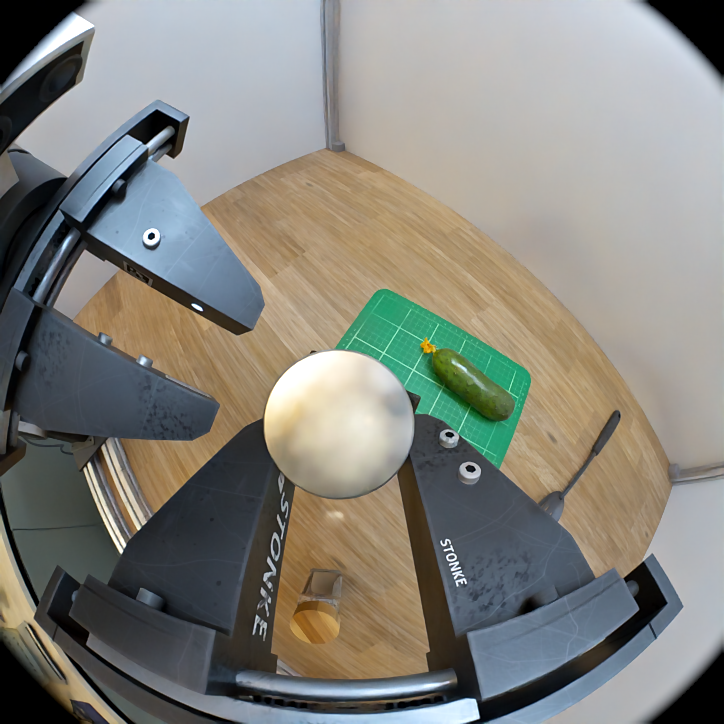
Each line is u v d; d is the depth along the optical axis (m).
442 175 0.471
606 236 0.283
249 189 0.536
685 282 0.186
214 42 0.177
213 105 0.317
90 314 0.401
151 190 0.056
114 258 0.060
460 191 0.470
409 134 0.440
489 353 0.397
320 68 0.371
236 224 0.486
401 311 0.416
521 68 0.175
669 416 0.304
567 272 0.396
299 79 0.376
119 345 0.377
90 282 0.391
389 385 0.068
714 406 0.184
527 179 0.336
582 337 0.424
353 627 0.247
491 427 0.356
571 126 0.201
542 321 0.429
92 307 0.408
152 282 0.072
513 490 0.057
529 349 0.407
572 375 0.394
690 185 0.097
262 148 0.500
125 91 0.149
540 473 0.333
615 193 0.221
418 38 0.220
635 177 0.174
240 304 0.082
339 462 0.065
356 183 0.545
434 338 0.401
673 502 0.269
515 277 0.462
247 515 0.052
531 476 0.332
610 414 0.369
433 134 0.402
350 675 0.208
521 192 0.365
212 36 0.161
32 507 0.219
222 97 0.313
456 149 0.396
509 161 0.336
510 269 0.469
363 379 0.068
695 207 0.109
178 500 0.052
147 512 0.272
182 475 0.312
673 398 0.284
